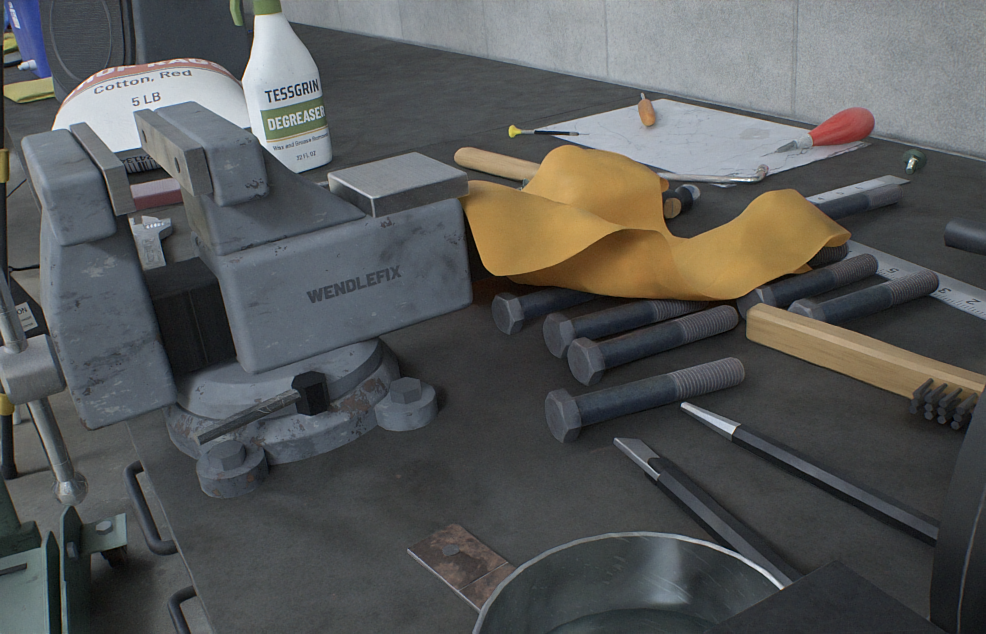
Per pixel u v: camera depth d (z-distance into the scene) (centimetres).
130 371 55.2
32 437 231.0
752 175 99.3
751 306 67.8
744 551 44.4
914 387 56.0
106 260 52.3
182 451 60.2
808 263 74.9
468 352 68.9
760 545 44.2
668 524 48.7
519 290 78.2
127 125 123.0
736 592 30.4
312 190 57.0
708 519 46.8
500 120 134.2
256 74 112.9
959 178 92.4
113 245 52.2
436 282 62.4
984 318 65.1
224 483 54.6
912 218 83.9
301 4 274.8
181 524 53.0
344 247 58.2
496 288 79.1
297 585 47.3
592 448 55.8
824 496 49.3
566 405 55.4
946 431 53.4
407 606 45.1
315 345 59.6
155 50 165.5
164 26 166.2
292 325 58.3
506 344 69.5
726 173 100.8
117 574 178.4
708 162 105.1
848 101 112.4
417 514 51.7
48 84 205.2
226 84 131.4
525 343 69.3
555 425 56.6
